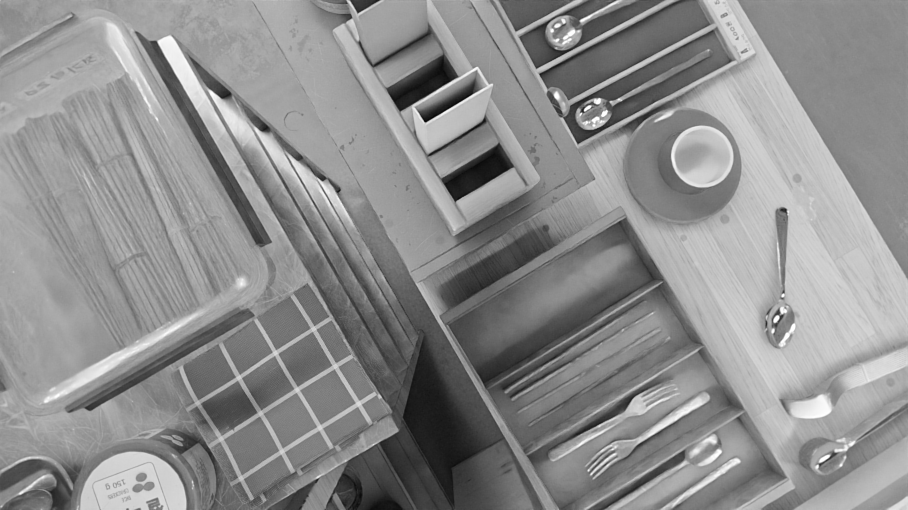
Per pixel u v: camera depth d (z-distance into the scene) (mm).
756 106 948
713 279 938
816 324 936
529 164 586
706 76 930
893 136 1803
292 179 1029
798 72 1811
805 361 933
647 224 941
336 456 656
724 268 939
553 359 924
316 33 658
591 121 935
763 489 883
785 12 1817
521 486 1362
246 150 841
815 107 1807
